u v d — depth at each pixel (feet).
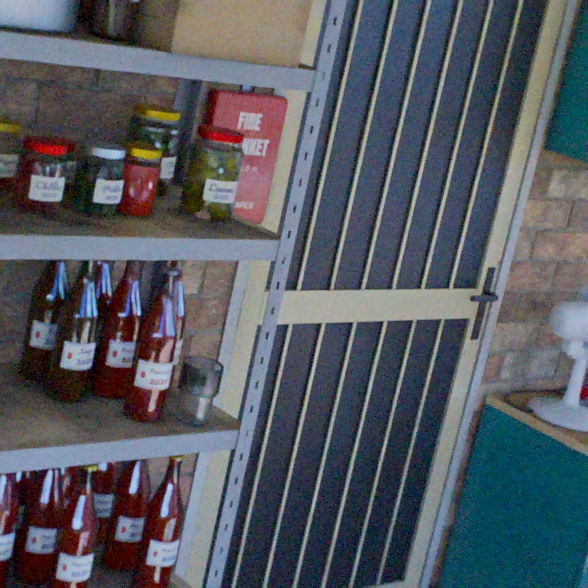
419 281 11.786
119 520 9.527
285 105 10.027
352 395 11.714
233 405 10.841
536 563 12.273
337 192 10.866
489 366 12.679
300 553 11.901
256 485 11.292
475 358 12.524
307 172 8.737
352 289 11.293
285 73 8.386
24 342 9.435
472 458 12.804
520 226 12.324
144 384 8.768
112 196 8.314
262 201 10.184
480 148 11.736
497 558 12.596
